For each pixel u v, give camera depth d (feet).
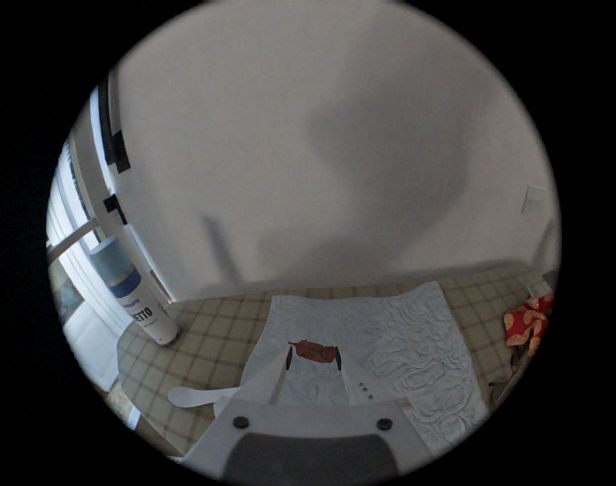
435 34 0.456
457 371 0.552
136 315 0.684
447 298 0.922
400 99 0.724
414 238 1.137
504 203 0.895
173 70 0.673
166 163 1.001
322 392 0.634
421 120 0.762
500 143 0.700
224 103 0.807
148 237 1.360
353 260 1.275
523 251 1.064
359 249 1.222
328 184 1.014
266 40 0.612
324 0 0.450
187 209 1.176
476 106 0.633
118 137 0.868
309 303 1.085
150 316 0.741
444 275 1.282
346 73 0.692
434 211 1.021
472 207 0.963
